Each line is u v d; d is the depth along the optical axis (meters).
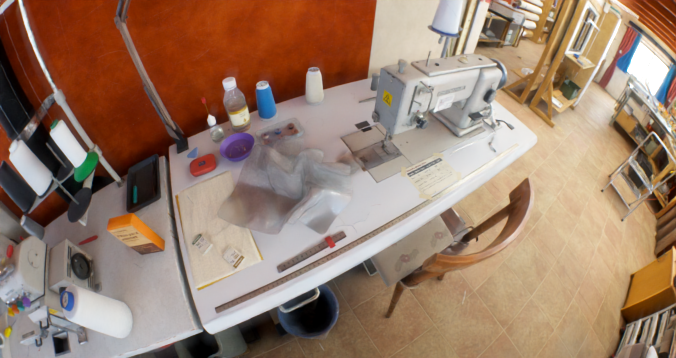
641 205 1.636
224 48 0.636
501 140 0.736
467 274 1.221
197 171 0.554
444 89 0.537
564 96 2.404
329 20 0.756
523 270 1.229
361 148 0.658
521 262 1.262
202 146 0.632
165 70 0.564
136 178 0.543
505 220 1.444
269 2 0.599
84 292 0.229
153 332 0.329
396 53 1.036
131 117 0.582
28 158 0.229
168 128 0.553
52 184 0.319
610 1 1.180
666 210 1.343
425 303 1.124
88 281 0.331
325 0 0.685
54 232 0.385
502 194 1.574
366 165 0.623
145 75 0.423
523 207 0.561
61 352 0.198
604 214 1.519
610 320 0.932
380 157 0.643
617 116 2.527
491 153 0.691
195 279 0.414
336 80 0.990
